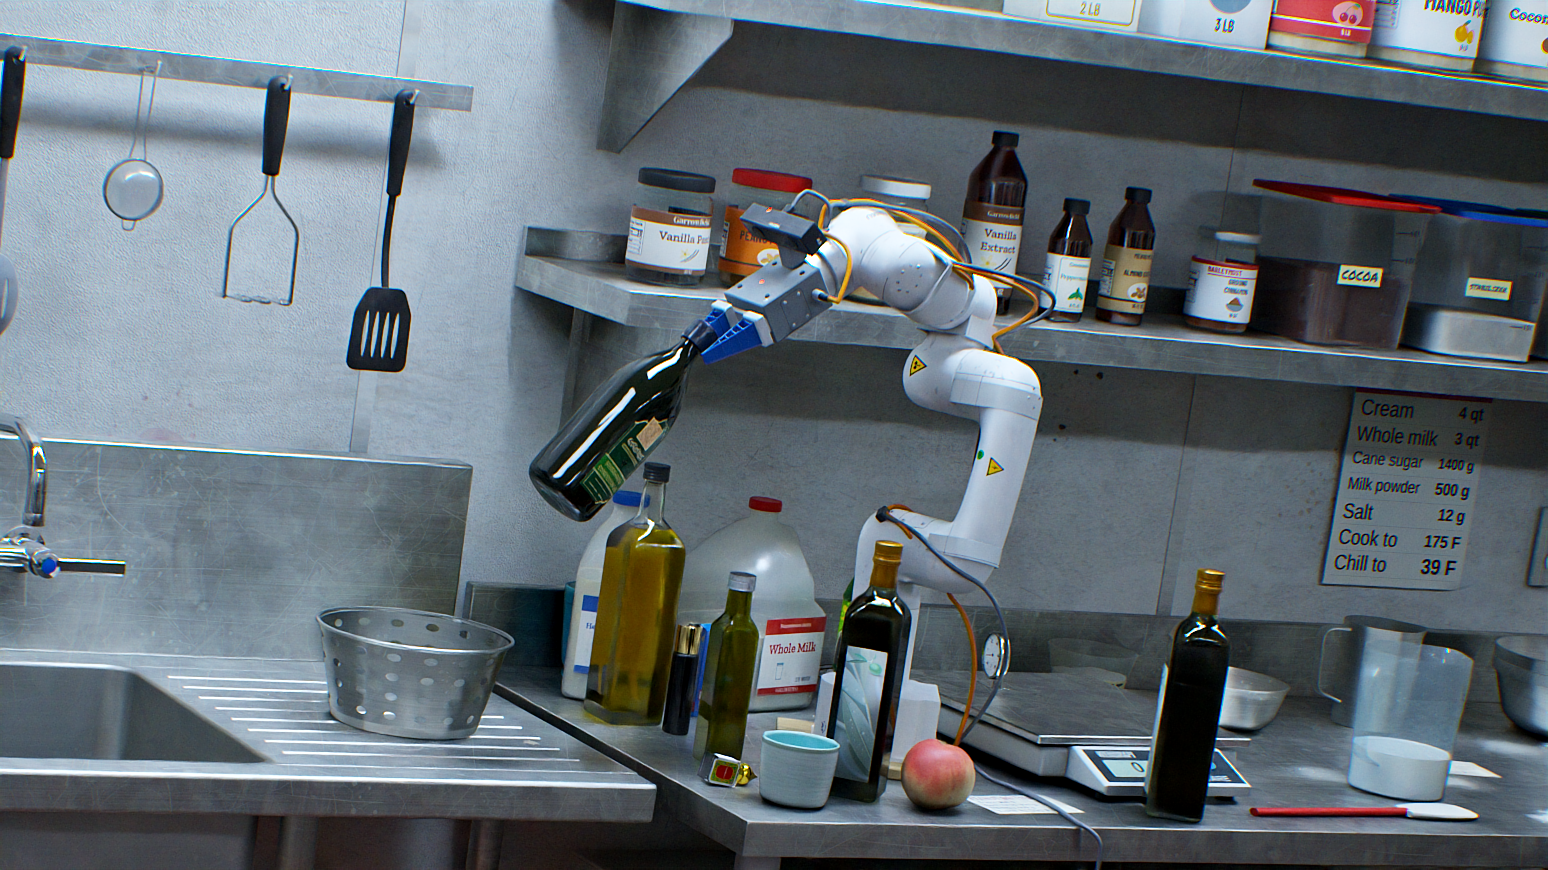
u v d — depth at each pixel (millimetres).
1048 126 5312
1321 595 5701
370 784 4387
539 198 5003
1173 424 5516
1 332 4650
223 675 4801
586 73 4991
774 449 5240
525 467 5083
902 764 4620
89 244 4752
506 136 4962
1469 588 5820
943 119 5237
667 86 4881
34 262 4727
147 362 4820
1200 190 5445
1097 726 4918
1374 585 5726
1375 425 5659
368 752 4507
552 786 4491
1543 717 5578
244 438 4900
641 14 4944
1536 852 4968
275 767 4370
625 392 4479
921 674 5091
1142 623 5530
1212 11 5144
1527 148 5678
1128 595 5550
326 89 4792
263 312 4872
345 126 4863
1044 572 5478
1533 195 5703
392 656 4766
